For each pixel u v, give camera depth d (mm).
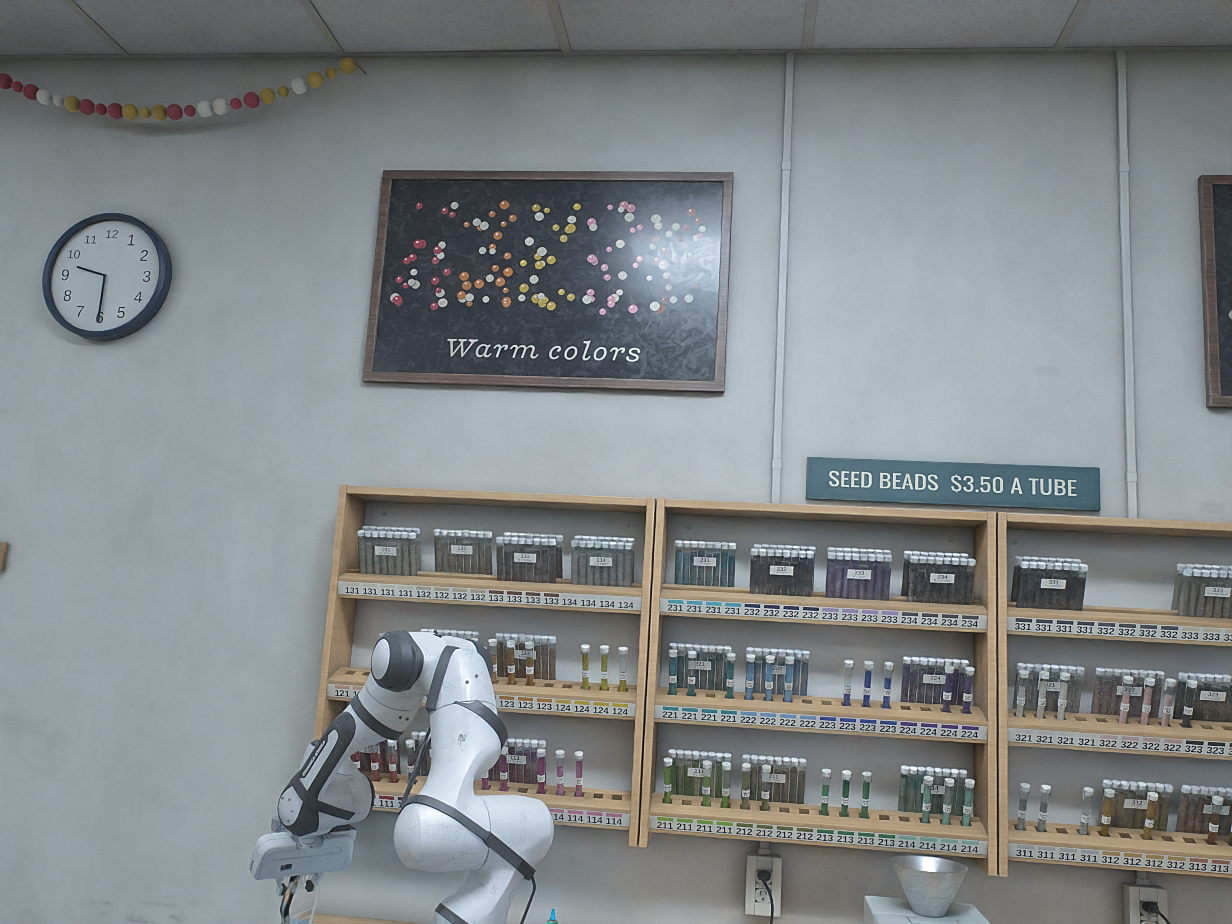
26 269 2764
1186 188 2471
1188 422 2378
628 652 2408
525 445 2536
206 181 2752
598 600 2308
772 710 2222
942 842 2146
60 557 2614
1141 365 2411
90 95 2835
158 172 2772
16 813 2513
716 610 2279
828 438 2460
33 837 2499
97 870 2469
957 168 2539
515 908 2353
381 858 2403
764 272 2546
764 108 2619
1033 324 2454
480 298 2596
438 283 2615
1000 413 2427
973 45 2556
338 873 2408
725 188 2571
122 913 2445
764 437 2476
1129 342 2410
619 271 2569
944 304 2485
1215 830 2112
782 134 2602
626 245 2579
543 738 2395
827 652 2360
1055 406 2416
